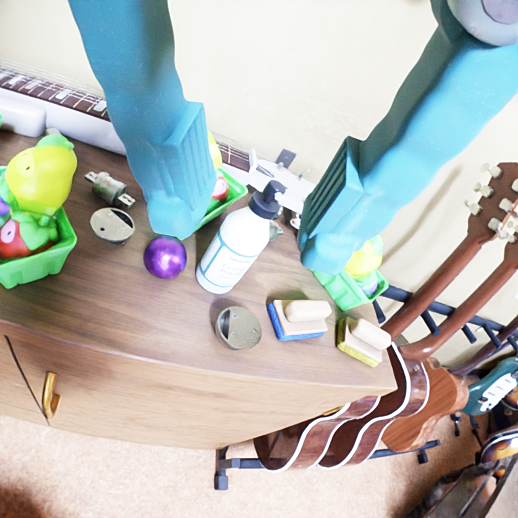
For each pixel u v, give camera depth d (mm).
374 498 971
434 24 382
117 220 290
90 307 244
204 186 107
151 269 278
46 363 268
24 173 185
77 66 418
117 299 262
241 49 426
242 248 271
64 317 226
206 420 442
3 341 234
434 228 736
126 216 302
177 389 316
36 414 491
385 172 70
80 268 262
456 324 696
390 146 66
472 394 1222
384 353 387
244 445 935
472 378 1873
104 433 591
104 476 679
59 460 647
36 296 223
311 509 857
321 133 542
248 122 522
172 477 764
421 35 399
